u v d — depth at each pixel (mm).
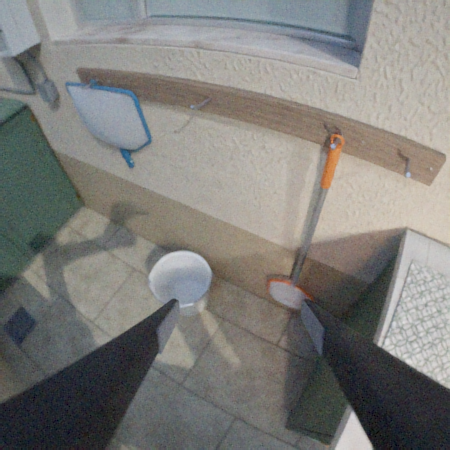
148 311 1458
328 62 469
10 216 1375
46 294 1522
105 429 61
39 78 988
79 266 1634
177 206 1206
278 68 531
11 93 1233
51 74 926
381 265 815
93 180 1492
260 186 845
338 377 91
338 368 92
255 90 601
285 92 568
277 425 1102
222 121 724
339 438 398
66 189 1678
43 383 67
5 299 1497
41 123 1307
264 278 1298
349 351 91
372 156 550
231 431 1095
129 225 1719
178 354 1319
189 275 1518
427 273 566
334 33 528
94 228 1806
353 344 96
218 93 632
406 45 368
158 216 1386
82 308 1469
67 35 772
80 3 755
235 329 1388
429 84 394
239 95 608
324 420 587
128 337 104
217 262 1434
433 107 419
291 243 982
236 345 1339
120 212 1634
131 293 1522
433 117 433
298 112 567
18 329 1379
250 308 1451
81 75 815
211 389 1214
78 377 72
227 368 1272
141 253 1676
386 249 755
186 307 1204
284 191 807
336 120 534
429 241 621
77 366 79
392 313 524
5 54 753
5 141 1187
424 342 476
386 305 558
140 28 685
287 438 1063
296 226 898
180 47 601
